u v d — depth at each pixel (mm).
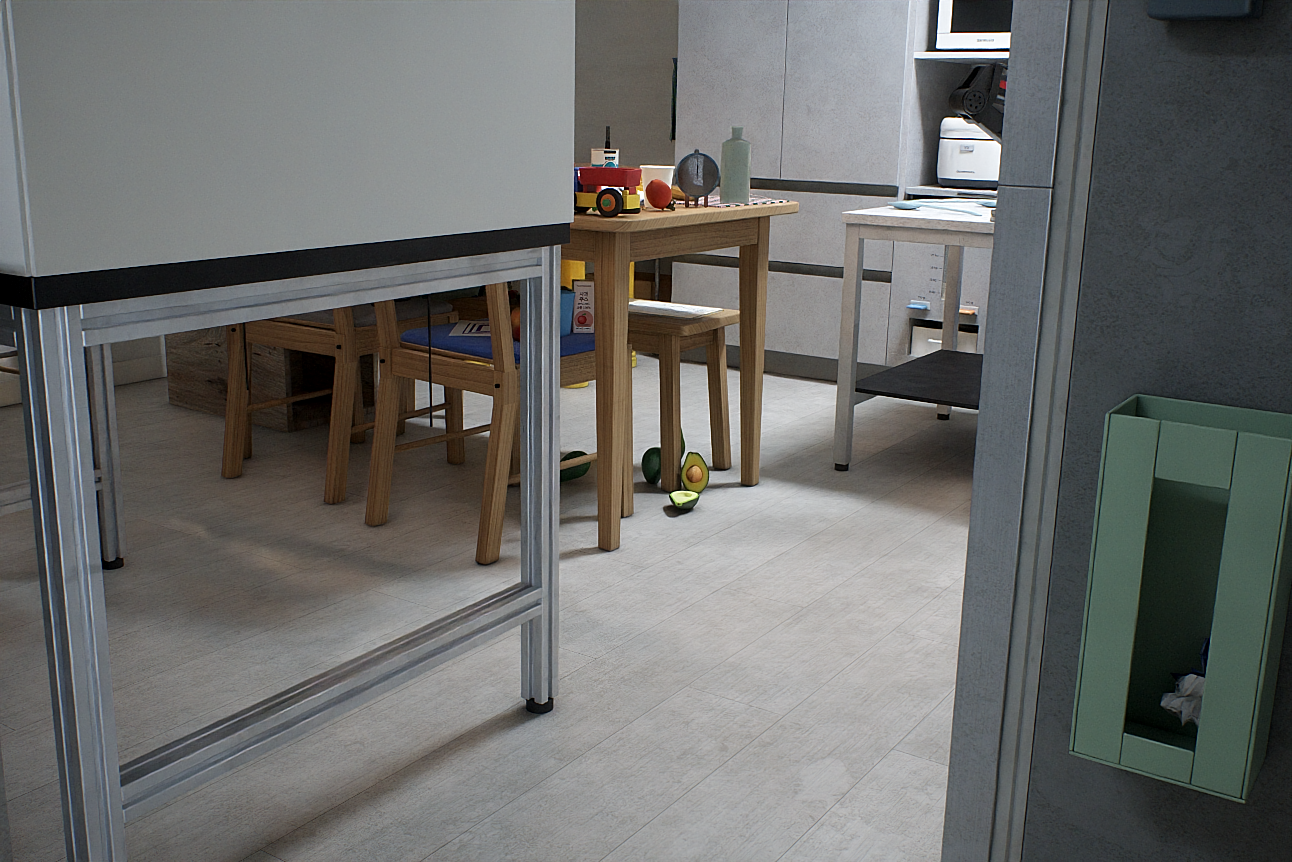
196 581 2648
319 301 1562
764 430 3999
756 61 4584
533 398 1993
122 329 1340
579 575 2729
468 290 3621
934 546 2962
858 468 3596
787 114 4556
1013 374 1240
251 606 2524
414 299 3448
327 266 1551
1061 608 1257
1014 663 1302
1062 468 1231
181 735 2008
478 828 1768
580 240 2765
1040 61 1171
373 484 3002
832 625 2494
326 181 1522
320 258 1540
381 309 2926
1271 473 1035
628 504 3117
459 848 1720
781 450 3768
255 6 1400
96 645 1370
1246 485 1047
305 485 3323
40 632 2380
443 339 2898
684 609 2557
